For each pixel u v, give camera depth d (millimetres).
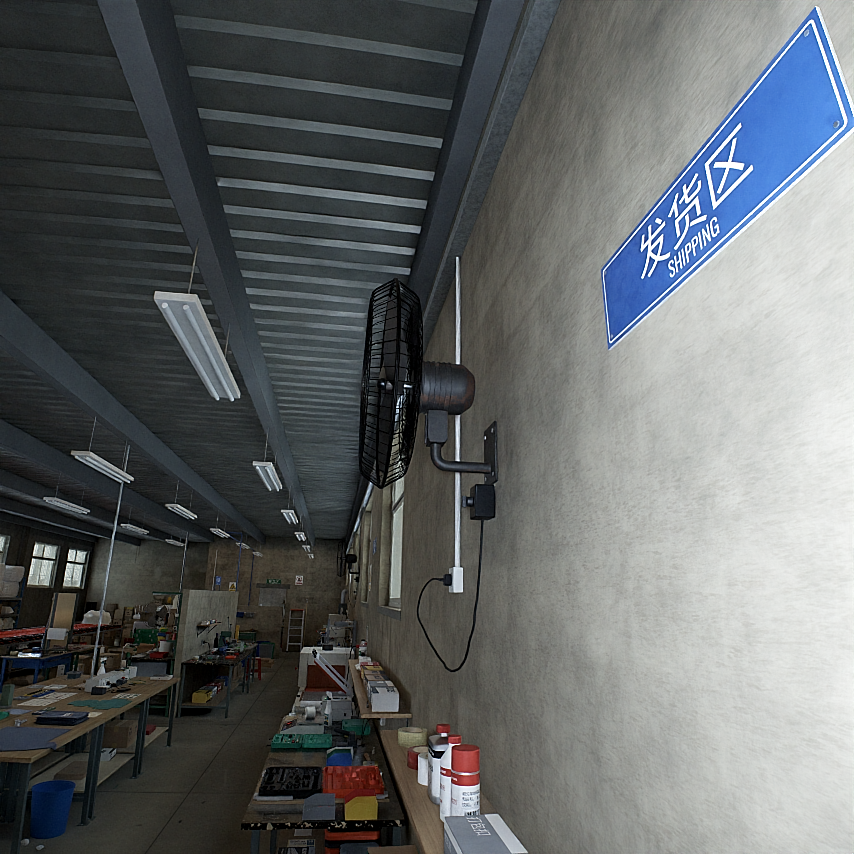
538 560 1219
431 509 2655
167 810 4628
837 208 500
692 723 659
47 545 18121
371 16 1861
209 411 6135
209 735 7231
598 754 883
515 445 1438
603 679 889
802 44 538
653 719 741
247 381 4445
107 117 2275
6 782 4297
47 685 5846
